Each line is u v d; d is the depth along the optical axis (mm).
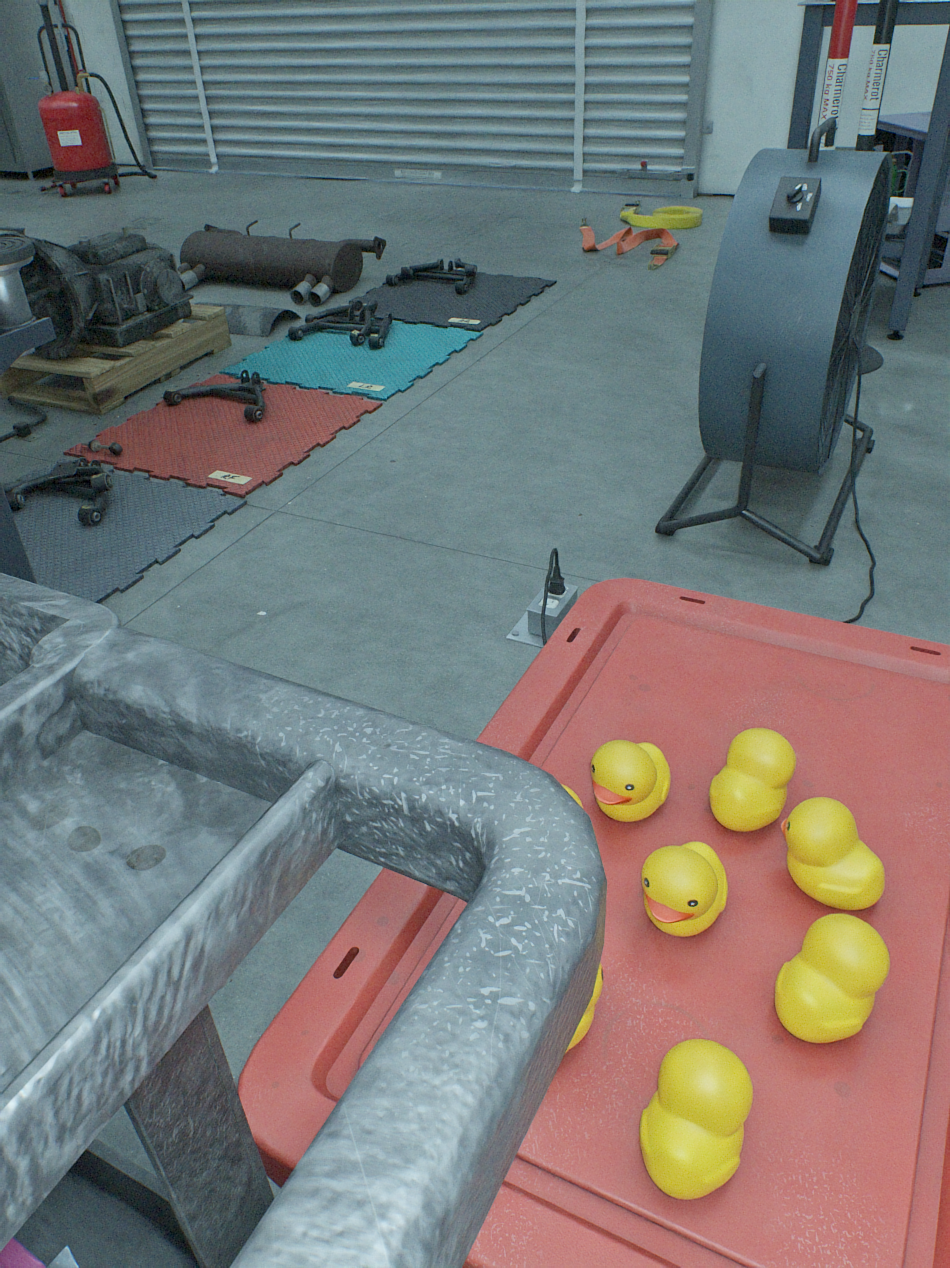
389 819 296
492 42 4737
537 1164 640
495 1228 601
